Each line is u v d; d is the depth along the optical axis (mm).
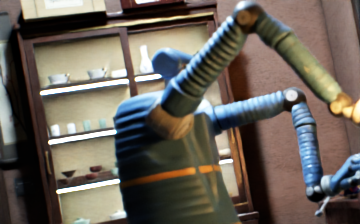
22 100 3843
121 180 2722
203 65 2489
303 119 3114
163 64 2793
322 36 4251
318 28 4250
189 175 2639
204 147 2716
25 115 3837
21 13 3894
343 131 4222
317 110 4200
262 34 2431
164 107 2529
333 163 4189
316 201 3032
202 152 2714
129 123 2684
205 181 2679
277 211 4090
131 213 2700
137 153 2657
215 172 2737
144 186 2643
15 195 3798
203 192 2650
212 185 2705
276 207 4091
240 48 2498
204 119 2724
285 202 4105
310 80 2419
